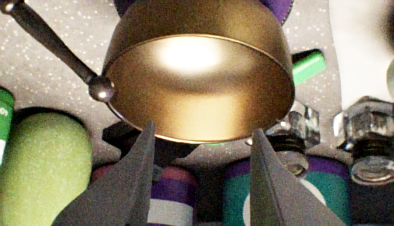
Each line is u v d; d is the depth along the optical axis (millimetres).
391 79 500
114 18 557
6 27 574
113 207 205
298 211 211
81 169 654
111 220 199
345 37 562
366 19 544
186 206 734
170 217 720
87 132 687
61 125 657
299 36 566
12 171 635
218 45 494
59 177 634
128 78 479
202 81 505
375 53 578
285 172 232
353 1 527
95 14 555
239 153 730
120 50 408
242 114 488
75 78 629
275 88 468
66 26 569
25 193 623
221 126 492
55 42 429
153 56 492
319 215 209
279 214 209
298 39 569
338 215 692
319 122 672
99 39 581
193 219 736
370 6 531
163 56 495
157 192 732
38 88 645
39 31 430
